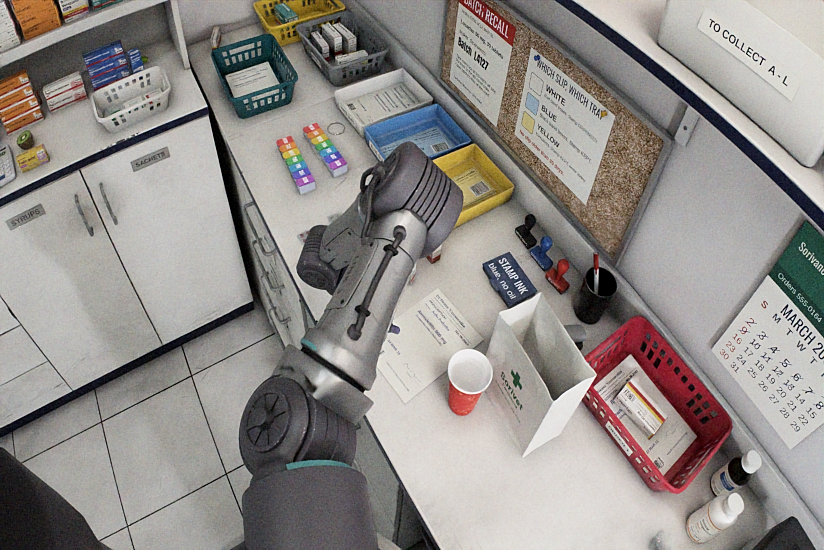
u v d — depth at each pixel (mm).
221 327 2085
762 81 458
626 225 998
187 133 1403
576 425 955
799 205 441
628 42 566
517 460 911
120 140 1284
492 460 909
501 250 1196
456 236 1212
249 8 1713
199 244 1687
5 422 1608
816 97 411
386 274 478
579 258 1155
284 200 1249
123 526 1588
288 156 1303
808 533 768
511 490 878
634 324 1016
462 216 1206
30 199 1215
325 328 456
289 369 449
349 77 1528
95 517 1591
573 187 1100
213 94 1495
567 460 914
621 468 906
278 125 1416
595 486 886
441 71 1396
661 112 841
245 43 1539
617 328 1088
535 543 825
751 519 843
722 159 762
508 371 879
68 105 1372
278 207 1235
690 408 952
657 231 943
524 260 1183
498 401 952
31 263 1328
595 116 970
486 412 964
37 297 1408
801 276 686
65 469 1674
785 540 690
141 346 1814
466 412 943
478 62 1237
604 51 903
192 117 1374
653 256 974
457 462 905
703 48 507
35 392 1621
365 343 453
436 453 913
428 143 1390
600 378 1012
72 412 1806
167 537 1588
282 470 392
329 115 1451
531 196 1236
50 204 1263
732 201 770
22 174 1198
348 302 462
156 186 1449
